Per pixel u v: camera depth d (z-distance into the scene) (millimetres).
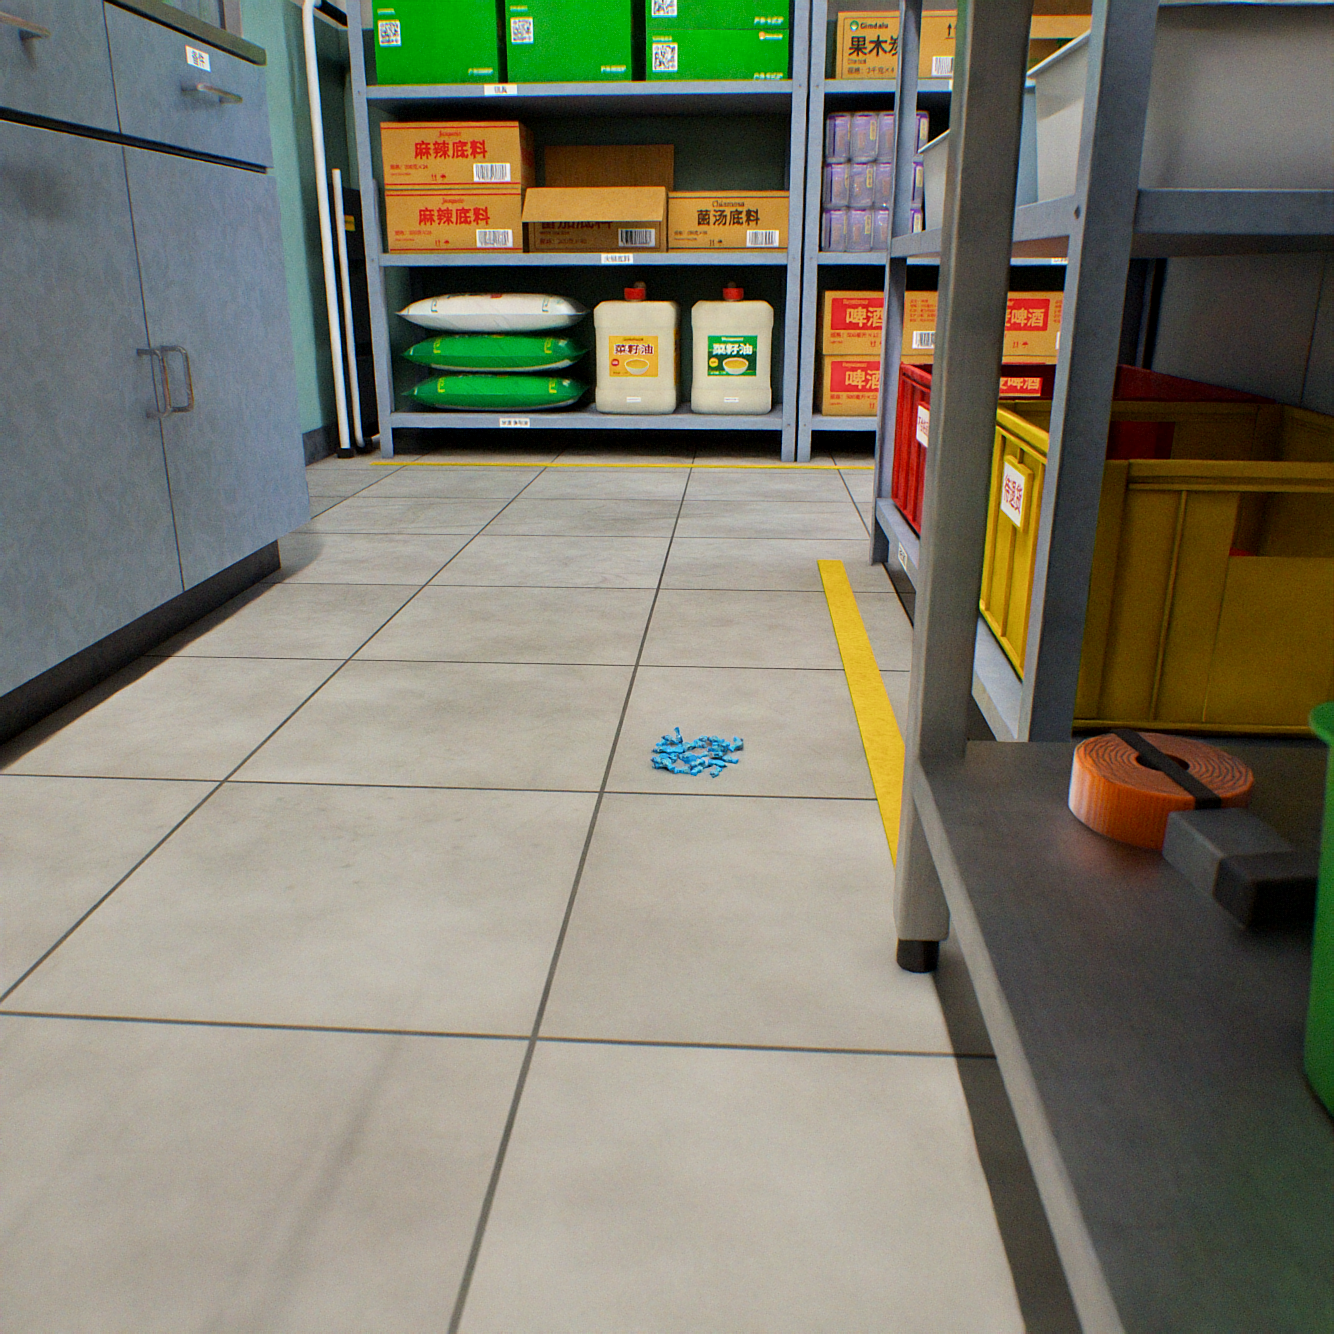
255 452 1805
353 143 3436
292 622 1737
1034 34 2836
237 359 1732
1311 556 1243
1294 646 949
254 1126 705
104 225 1359
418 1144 691
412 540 2274
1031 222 963
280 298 1888
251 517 1796
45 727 1333
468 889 981
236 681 1485
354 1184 660
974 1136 697
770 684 1470
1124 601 952
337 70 3334
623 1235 625
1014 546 1177
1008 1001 530
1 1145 688
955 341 705
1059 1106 462
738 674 1507
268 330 1843
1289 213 791
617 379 3246
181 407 1527
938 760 794
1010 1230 627
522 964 873
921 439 1693
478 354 3248
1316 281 1365
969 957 601
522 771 1214
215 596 1803
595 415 3266
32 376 1228
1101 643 960
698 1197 651
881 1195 652
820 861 1026
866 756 1249
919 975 858
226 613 1785
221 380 1680
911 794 809
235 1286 592
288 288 3018
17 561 1210
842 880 994
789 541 2258
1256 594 937
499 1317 575
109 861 1027
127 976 857
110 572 1393
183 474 1572
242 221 1736
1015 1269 602
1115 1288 378
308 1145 690
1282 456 1317
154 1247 616
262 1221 634
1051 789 748
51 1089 736
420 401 3307
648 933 915
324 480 2947
